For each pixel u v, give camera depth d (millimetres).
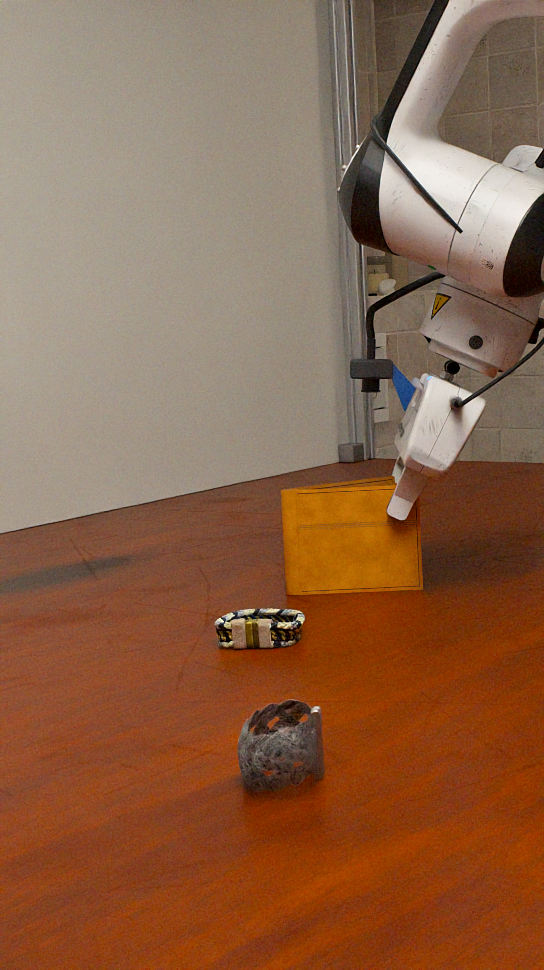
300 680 977
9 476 1701
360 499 1242
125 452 1853
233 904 622
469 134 2925
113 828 720
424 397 1171
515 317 1214
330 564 1250
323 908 613
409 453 1170
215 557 1462
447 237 1132
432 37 1103
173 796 762
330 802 740
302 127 2122
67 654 1087
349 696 932
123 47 1825
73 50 1757
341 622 1142
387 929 589
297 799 747
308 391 2157
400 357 2788
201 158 1949
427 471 1173
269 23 2053
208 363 1975
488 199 1117
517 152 1215
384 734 848
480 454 3009
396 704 908
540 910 599
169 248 1905
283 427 2112
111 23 1806
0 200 1675
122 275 1838
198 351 1958
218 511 1778
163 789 773
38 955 583
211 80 1959
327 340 2190
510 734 835
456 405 1145
